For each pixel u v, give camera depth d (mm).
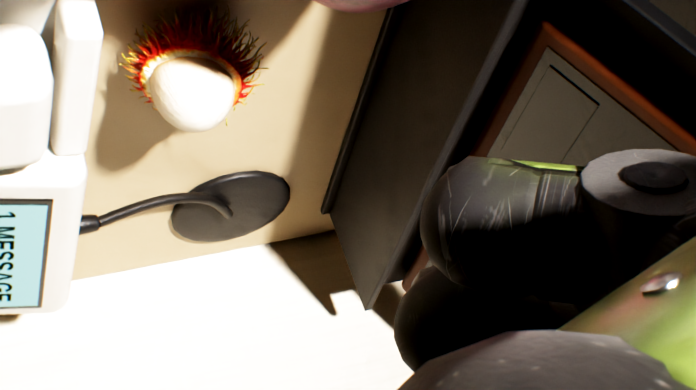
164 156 429
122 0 340
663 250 88
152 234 483
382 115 425
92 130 396
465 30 341
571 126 348
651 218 89
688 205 90
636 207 90
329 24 388
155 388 480
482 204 97
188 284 513
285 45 390
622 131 333
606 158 99
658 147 327
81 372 476
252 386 491
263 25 376
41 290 403
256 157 454
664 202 91
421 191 400
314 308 521
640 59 327
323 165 480
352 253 492
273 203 485
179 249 505
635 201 91
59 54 310
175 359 490
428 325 110
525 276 97
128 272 510
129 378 480
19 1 303
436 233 99
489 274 98
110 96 382
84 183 353
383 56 412
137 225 471
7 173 339
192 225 478
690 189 93
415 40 381
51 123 341
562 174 98
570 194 95
